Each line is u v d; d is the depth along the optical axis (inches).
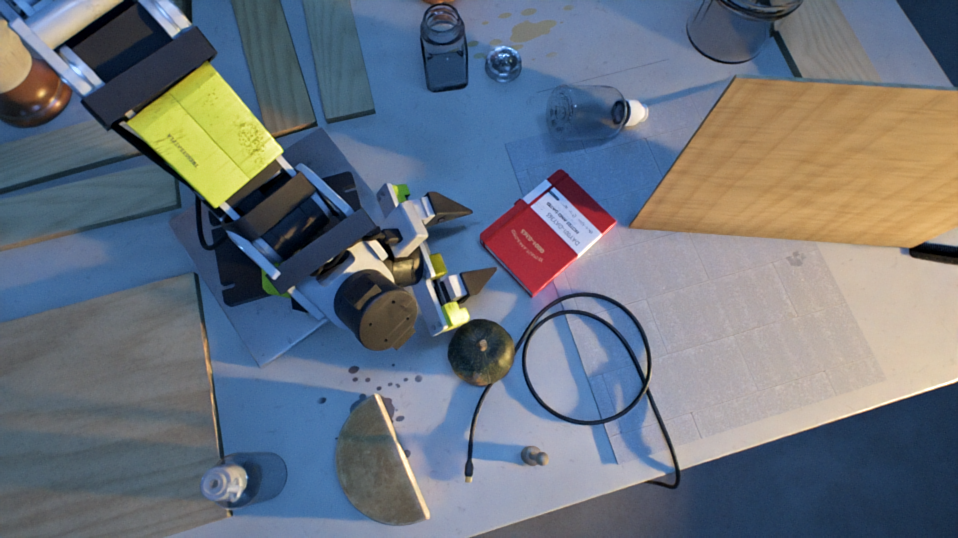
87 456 22.36
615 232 25.72
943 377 23.70
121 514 21.68
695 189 21.59
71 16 12.09
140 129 13.56
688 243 25.53
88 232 25.92
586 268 25.17
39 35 11.89
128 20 12.78
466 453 22.80
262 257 15.75
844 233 24.46
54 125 27.74
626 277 25.03
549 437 22.98
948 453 52.58
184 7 28.95
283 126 27.15
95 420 22.80
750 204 22.46
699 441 22.92
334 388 23.64
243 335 24.03
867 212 22.35
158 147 13.91
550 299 24.84
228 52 29.09
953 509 51.05
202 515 21.66
